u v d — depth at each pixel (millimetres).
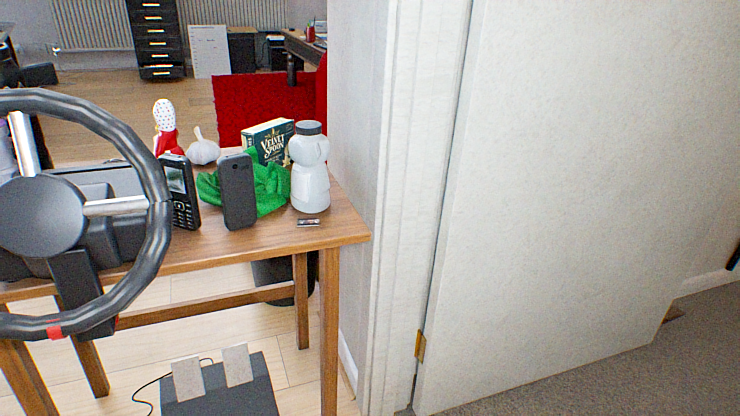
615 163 887
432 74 684
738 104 934
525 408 1146
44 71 3308
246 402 1088
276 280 1363
